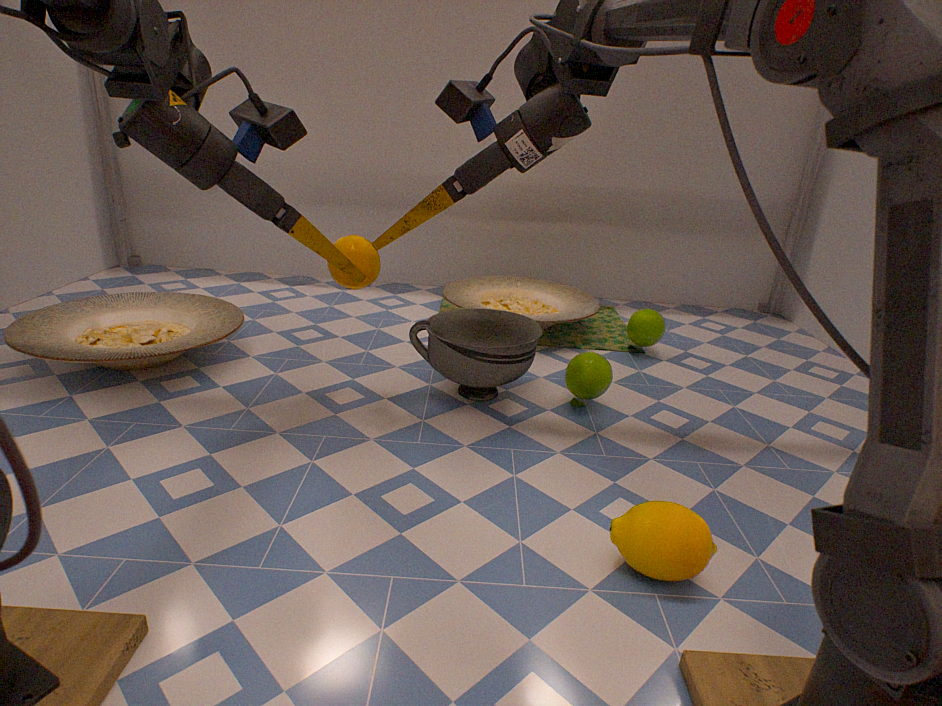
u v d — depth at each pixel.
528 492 0.582
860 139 0.276
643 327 0.931
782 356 1.009
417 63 1.104
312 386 0.767
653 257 1.236
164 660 0.379
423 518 0.532
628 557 0.469
